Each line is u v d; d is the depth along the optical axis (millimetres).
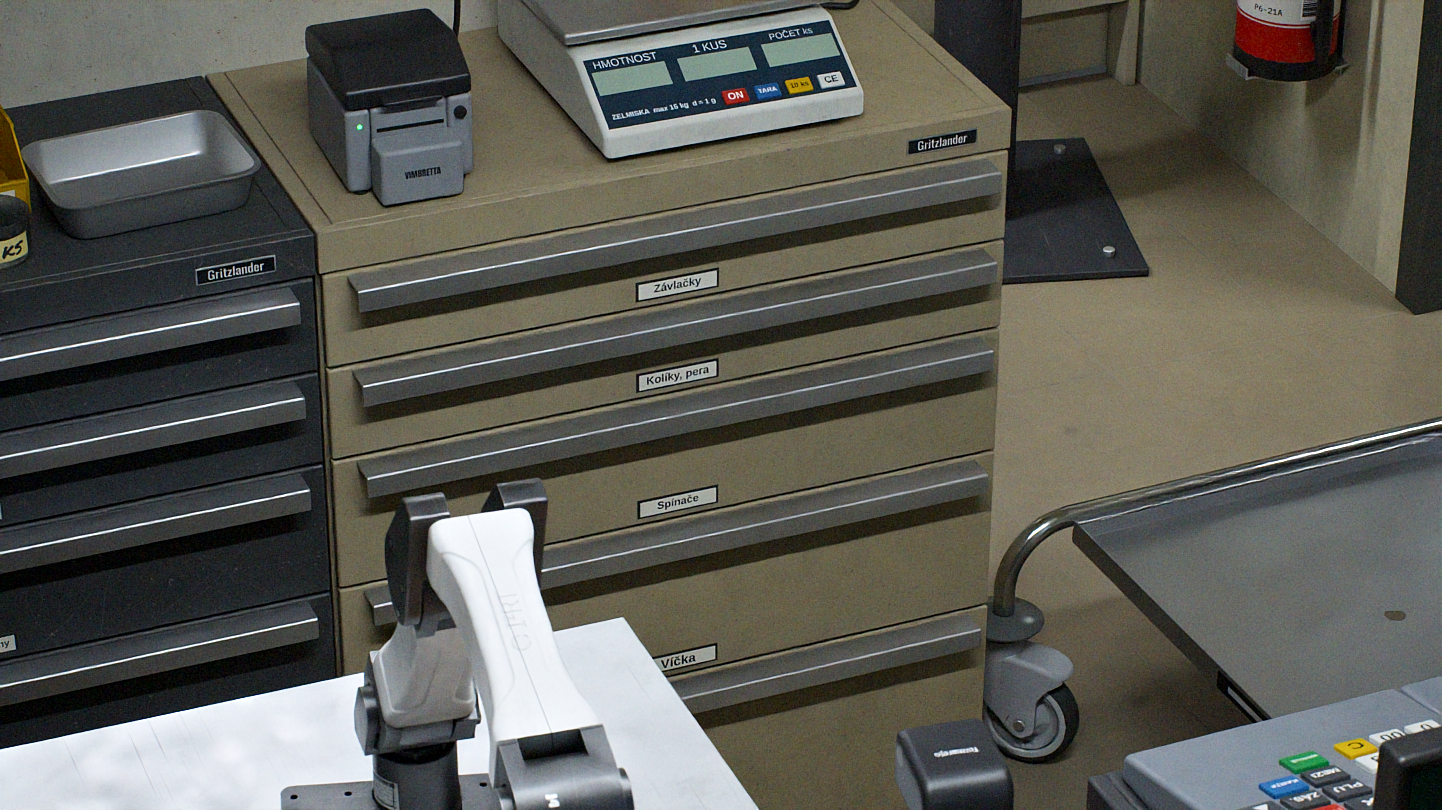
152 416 3647
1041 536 4358
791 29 3863
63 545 3650
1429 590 4296
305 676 3875
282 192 3720
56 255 3602
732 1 3855
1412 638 4209
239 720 2887
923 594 4146
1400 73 5381
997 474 5061
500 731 2273
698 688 4054
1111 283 5537
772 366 3925
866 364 3958
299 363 3700
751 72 3824
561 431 3834
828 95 3830
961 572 4153
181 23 3925
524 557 2369
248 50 3970
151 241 3627
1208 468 5076
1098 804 2668
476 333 3764
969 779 2538
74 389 3615
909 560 4116
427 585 2434
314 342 3696
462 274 3686
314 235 3653
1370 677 4141
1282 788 2573
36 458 3594
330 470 3783
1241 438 5147
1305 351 5361
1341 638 4209
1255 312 5462
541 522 2410
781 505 4002
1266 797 2571
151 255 3602
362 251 3672
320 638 3861
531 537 2384
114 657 3742
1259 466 4457
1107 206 5725
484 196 3714
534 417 3838
